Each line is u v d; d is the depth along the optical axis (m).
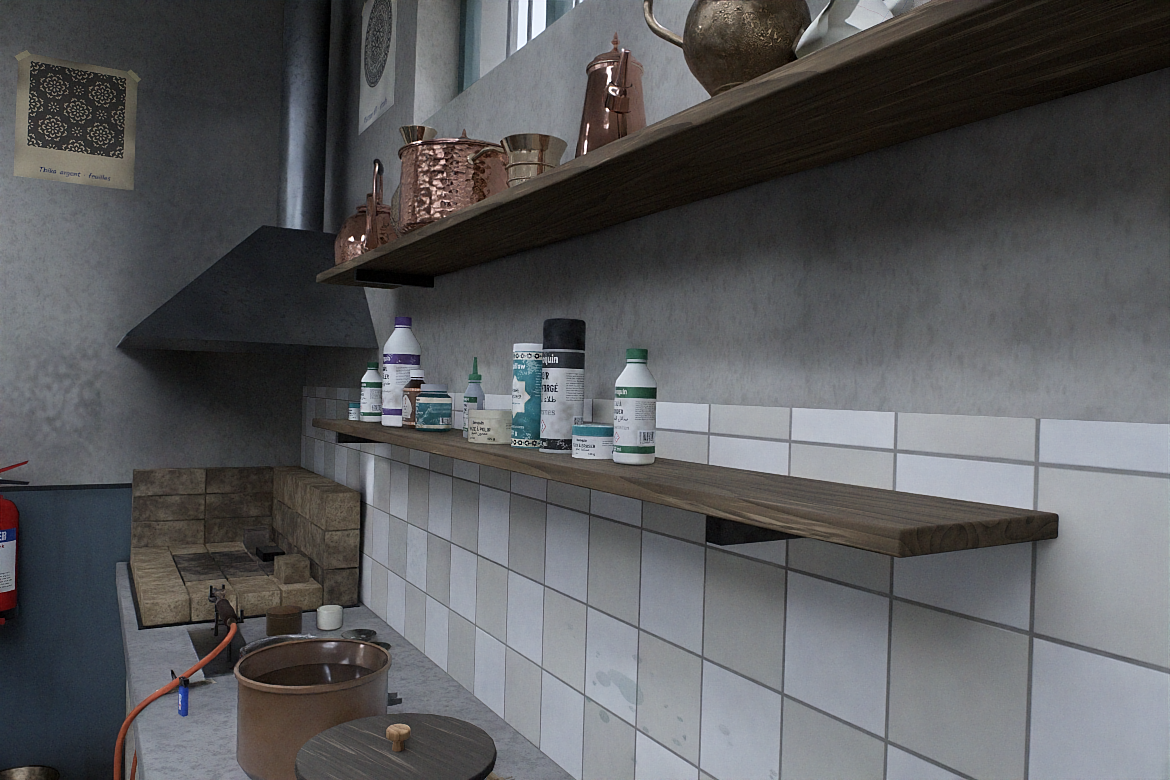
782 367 1.011
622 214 1.238
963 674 0.778
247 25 3.114
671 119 0.850
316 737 1.139
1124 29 0.574
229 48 3.083
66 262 2.825
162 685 1.750
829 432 0.929
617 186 1.069
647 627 1.218
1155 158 0.657
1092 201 0.699
